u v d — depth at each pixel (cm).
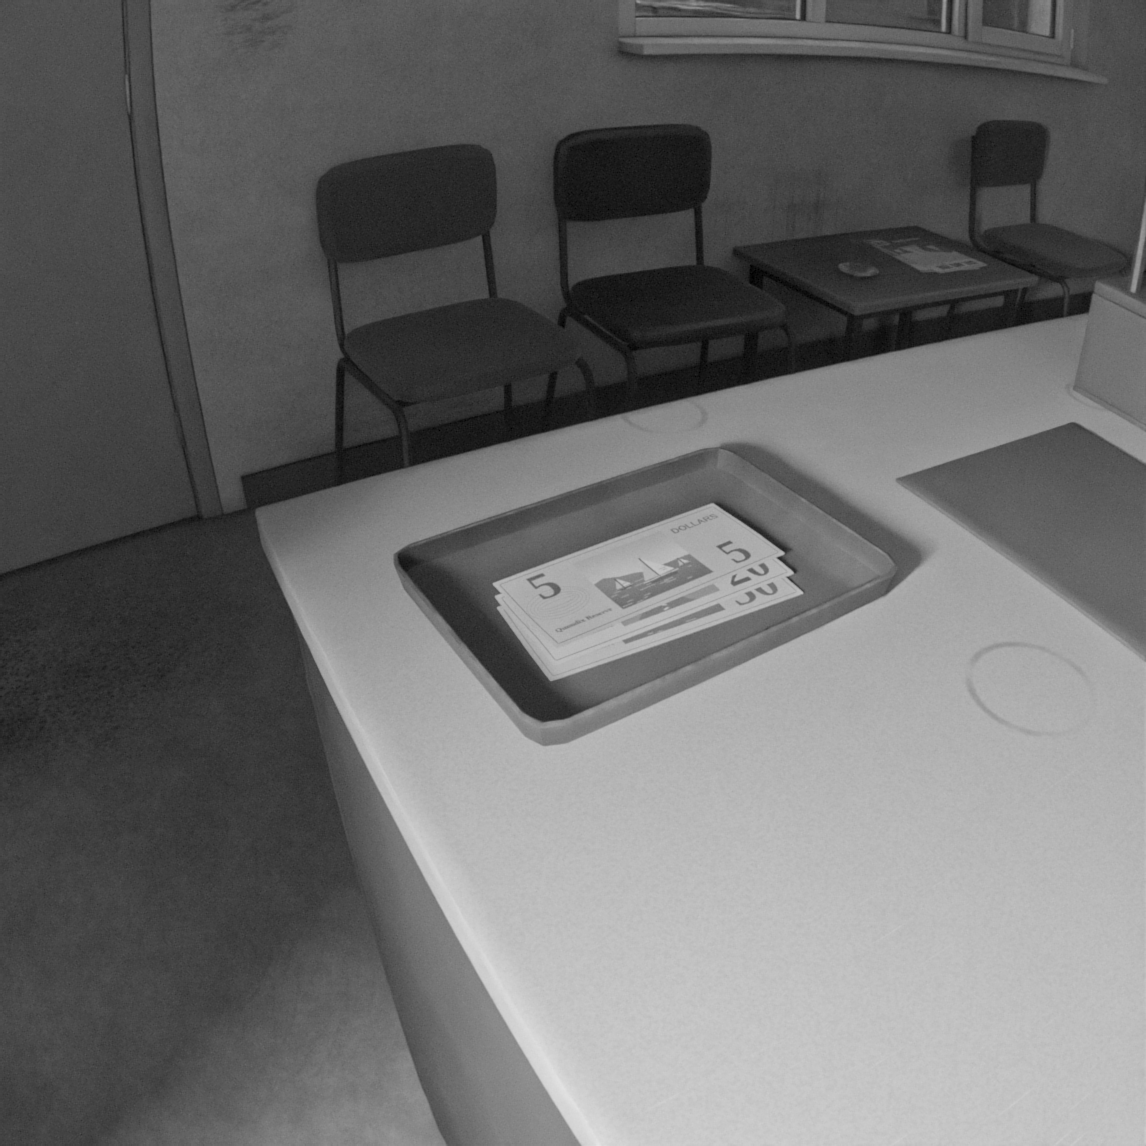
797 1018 34.1
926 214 295.9
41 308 188.0
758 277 261.5
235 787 163.2
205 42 174.3
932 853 40.3
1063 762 44.4
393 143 207.7
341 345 210.4
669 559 56.9
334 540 60.1
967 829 41.3
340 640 52.3
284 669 188.9
